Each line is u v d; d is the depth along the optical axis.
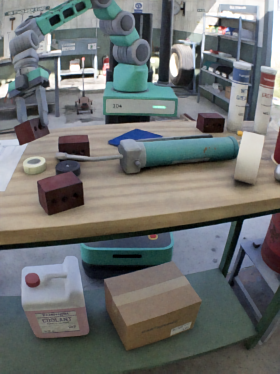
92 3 0.887
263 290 1.537
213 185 0.681
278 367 1.080
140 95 1.178
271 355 1.152
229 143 0.765
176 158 0.726
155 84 1.353
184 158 0.734
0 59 3.597
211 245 1.877
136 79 1.179
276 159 0.799
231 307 1.264
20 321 1.133
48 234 0.540
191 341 1.110
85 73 6.382
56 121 3.724
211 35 4.472
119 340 1.109
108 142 0.861
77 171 0.659
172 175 0.712
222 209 0.618
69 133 0.914
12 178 0.671
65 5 0.818
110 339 1.111
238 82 0.896
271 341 1.227
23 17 5.285
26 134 0.692
